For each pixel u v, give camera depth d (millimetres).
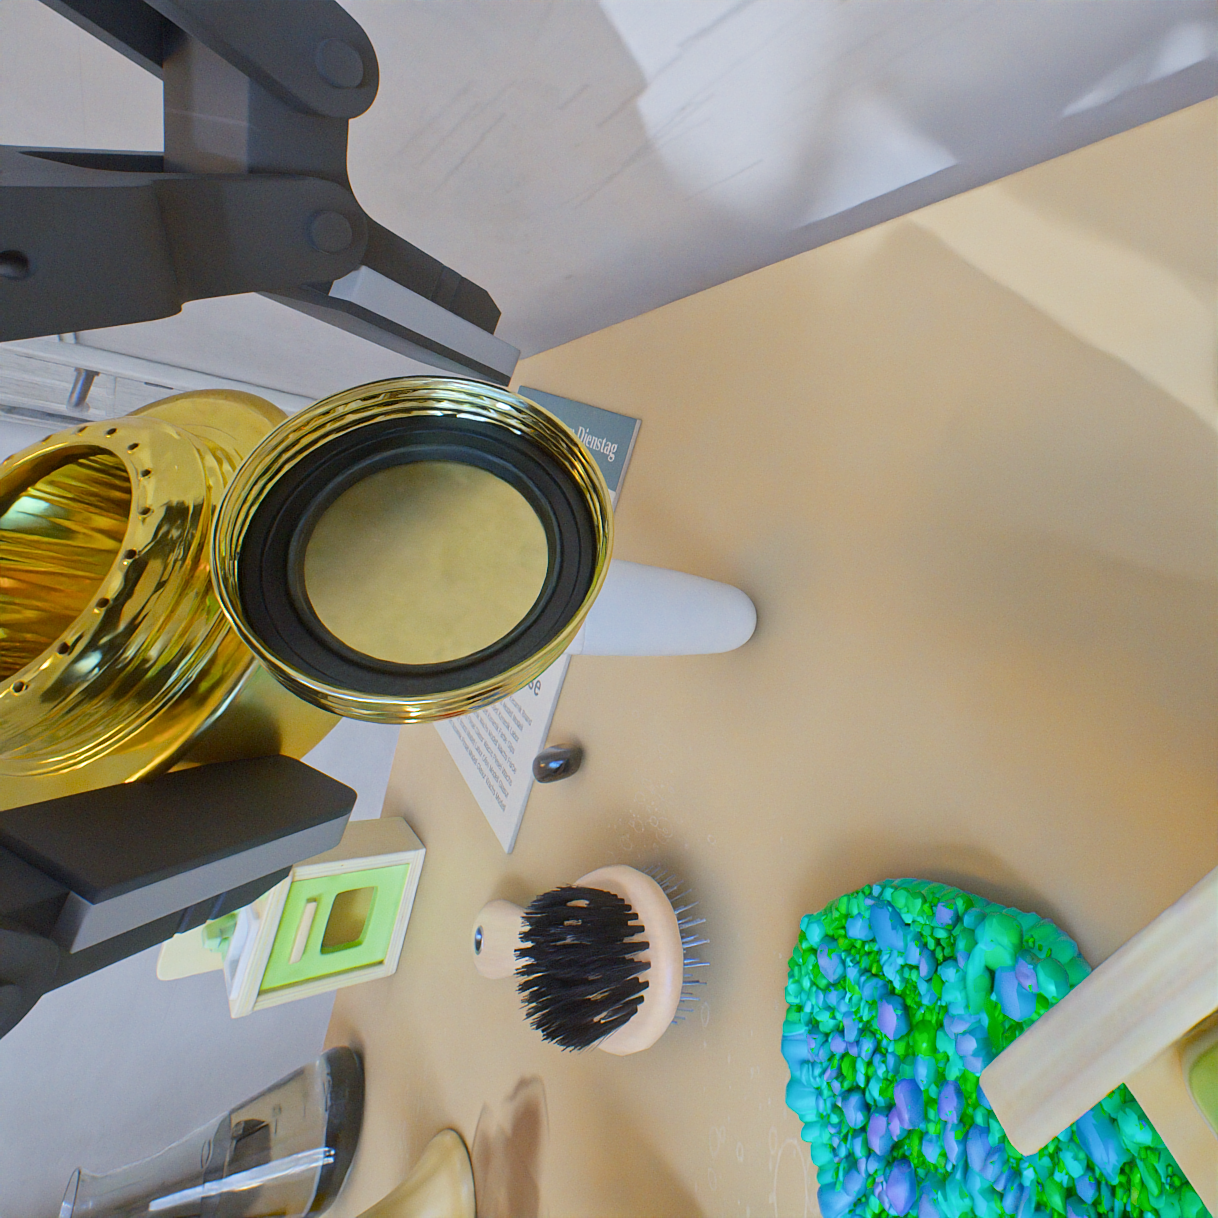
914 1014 218
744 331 401
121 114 413
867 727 278
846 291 347
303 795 115
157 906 91
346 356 870
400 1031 499
